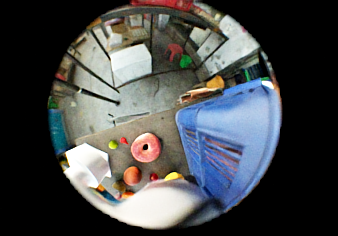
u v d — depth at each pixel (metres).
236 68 1.117
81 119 0.635
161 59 0.990
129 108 0.868
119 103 0.829
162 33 1.023
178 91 1.033
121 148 0.151
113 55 0.512
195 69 1.014
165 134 0.180
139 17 0.857
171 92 1.007
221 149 0.056
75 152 0.063
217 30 0.190
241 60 0.342
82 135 0.623
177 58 1.063
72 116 0.556
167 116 0.182
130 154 0.156
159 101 0.963
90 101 0.701
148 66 0.760
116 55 0.521
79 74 0.579
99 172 0.084
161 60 0.989
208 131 0.068
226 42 0.317
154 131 0.174
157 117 0.177
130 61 0.567
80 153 0.073
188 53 0.985
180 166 0.188
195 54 0.862
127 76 0.757
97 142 0.132
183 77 1.066
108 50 0.510
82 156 0.071
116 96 0.824
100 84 0.749
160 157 0.174
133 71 0.724
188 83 1.082
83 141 0.115
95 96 0.377
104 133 0.141
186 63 0.921
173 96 1.011
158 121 0.177
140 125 0.166
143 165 0.162
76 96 0.592
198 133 0.093
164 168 0.176
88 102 0.688
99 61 0.711
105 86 0.775
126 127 0.158
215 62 0.643
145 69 0.802
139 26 0.517
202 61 0.842
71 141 0.499
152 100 0.942
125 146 0.154
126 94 0.860
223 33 0.216
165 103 0.981
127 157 0.153
